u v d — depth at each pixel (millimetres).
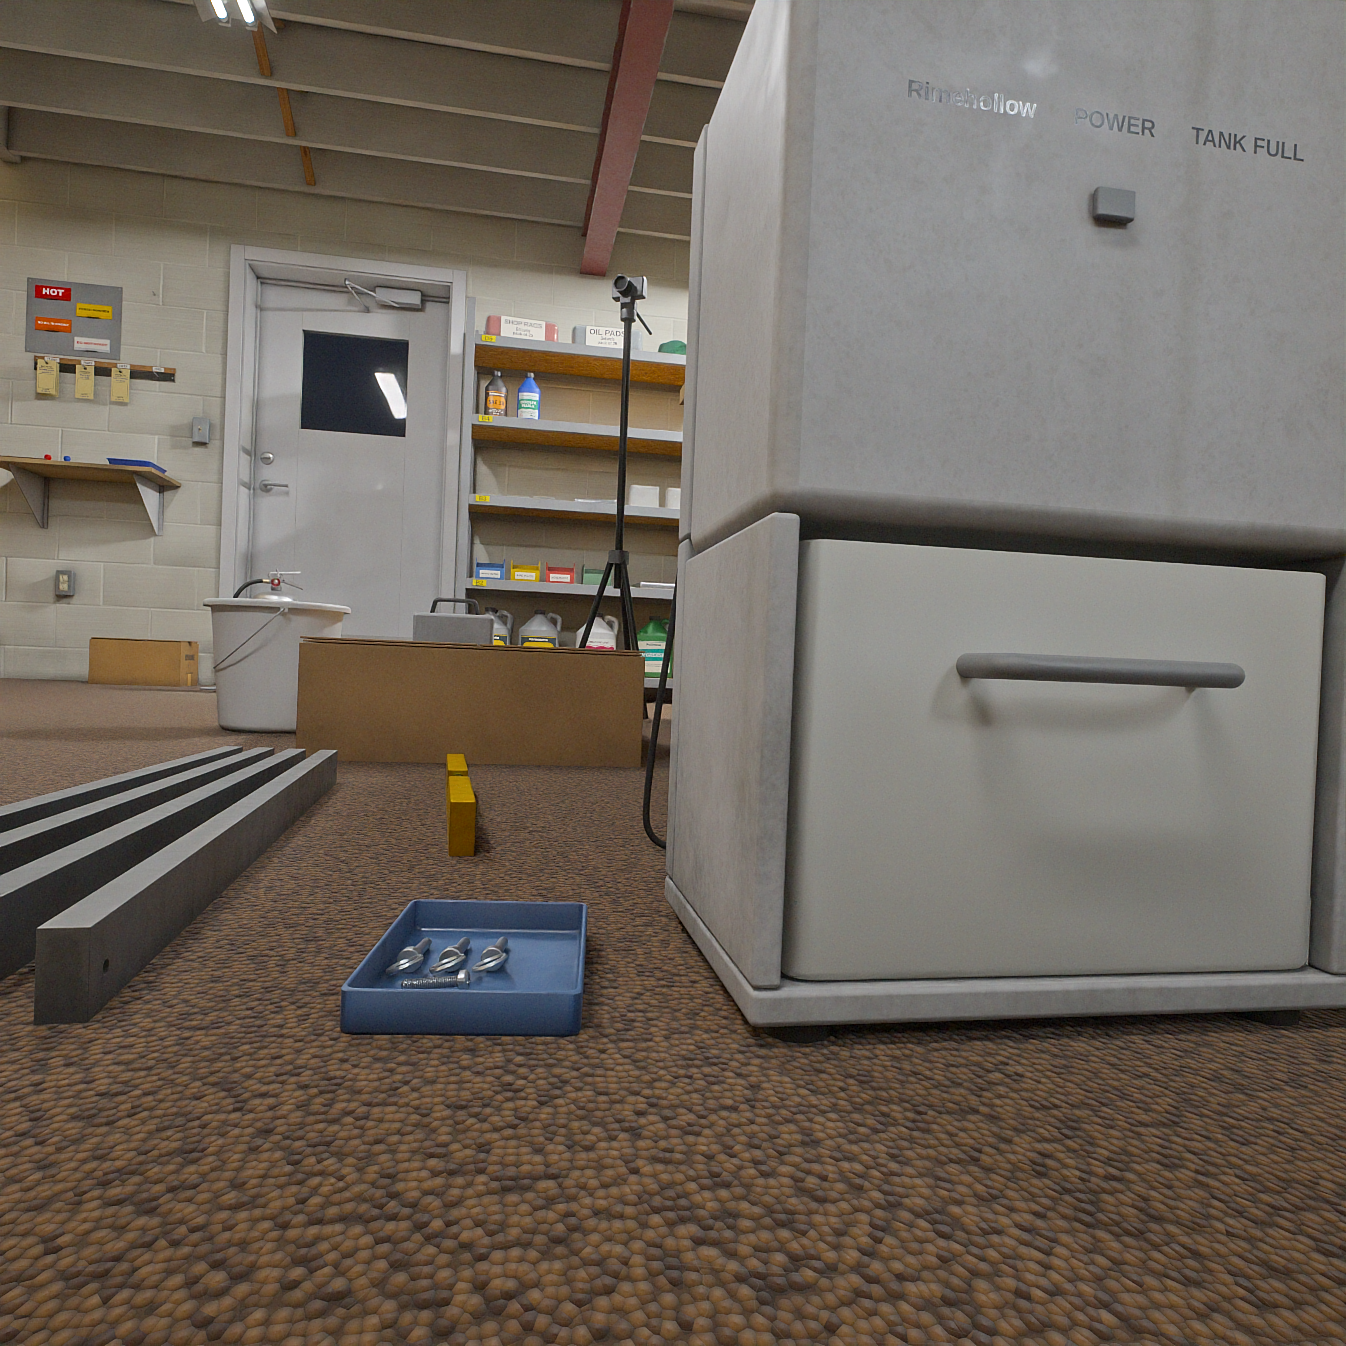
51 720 2010
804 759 419
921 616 425
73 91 3720
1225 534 450
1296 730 463
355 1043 404
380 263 4437
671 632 857
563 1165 313
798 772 421
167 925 525
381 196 4329
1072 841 441
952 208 418
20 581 4194
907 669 424
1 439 4168
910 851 426
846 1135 341
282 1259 258
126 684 3952
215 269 4317
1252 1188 316
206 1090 355
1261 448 450
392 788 1187
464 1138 328
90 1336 227
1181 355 441
